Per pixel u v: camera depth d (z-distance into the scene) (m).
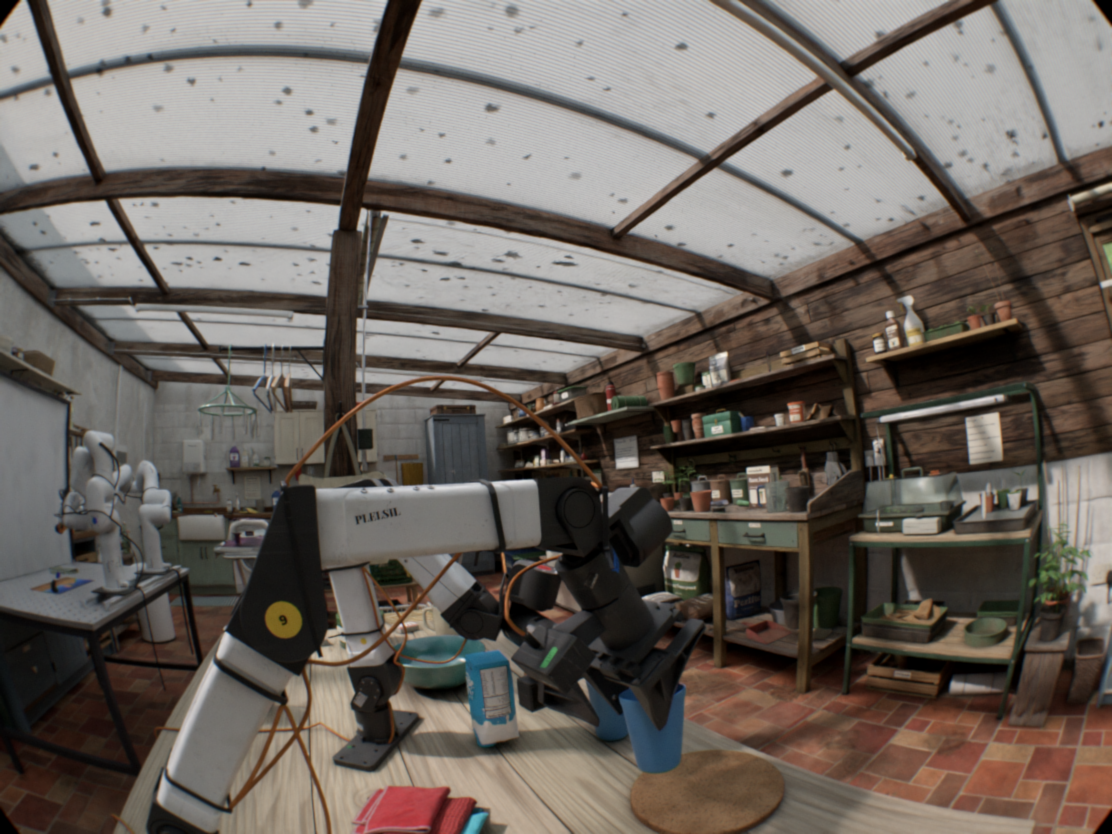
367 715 0.605
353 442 1.613
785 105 1.287
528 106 1.432
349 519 0.326
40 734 0.752
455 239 2.366
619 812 0.441
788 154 1.600
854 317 2.318
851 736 1.388
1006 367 1.520
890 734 1.293
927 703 1.392
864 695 1.682
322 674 0.888
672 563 3.384
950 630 1.490
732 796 0.422
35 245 1.407
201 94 1.053
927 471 1.935
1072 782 0.387
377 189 1.793
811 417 2.415
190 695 0.651
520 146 1.655
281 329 3.510
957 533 1.399
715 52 1.135
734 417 2.997
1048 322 1.279
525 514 0.396
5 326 1.398
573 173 1.839
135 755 0.824
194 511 4.736
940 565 1.816
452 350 4.359
